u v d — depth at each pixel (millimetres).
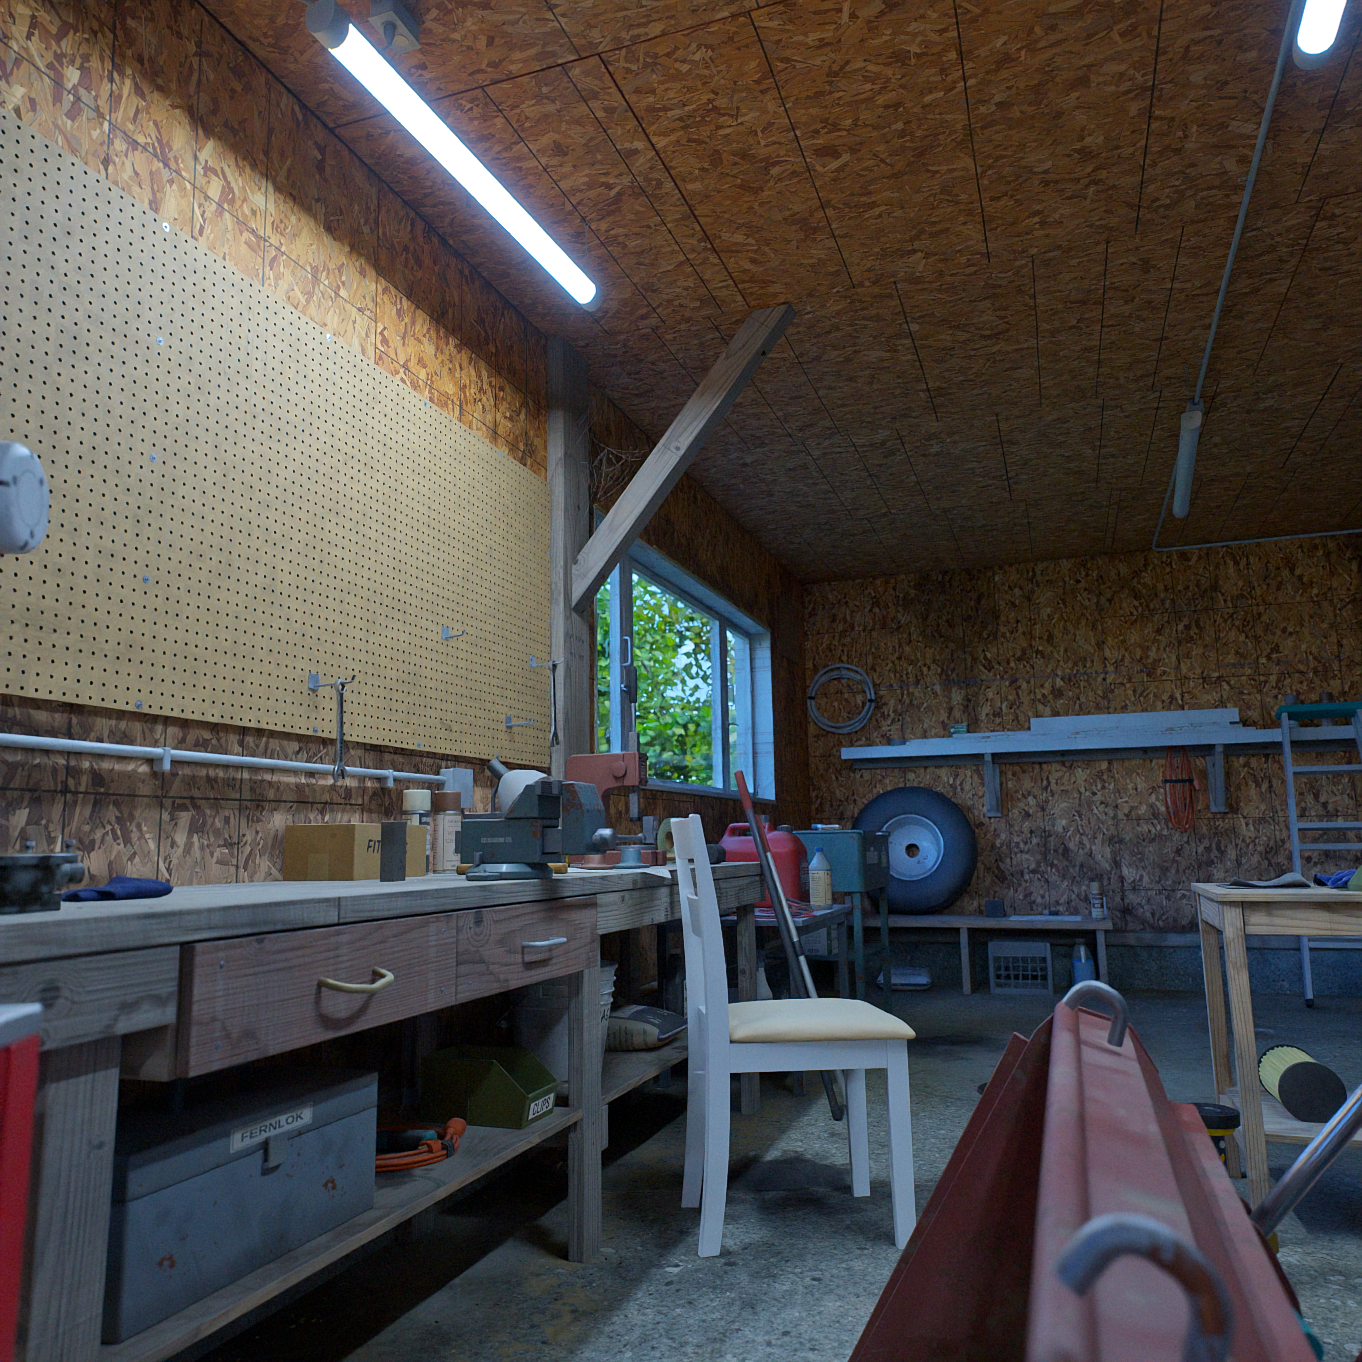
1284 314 3637
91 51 1969
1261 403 4378
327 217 2591
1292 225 3111
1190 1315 494
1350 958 5825
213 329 2169
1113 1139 925
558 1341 1877
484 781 3106
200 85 2222
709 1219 2255
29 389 1768
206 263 2164
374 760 2617
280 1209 1475
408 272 2909
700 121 2615
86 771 1849
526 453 3501
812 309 3536
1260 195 2964
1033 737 6376
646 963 4187
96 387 1892
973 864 6411
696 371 3983
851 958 4795
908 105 2572
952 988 6242
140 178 2054
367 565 2601
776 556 6564
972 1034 4758
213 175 2238
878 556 6603
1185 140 2724
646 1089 3781
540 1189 2703
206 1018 1245
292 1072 1696
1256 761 6209
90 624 1846
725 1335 1889
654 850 3145
